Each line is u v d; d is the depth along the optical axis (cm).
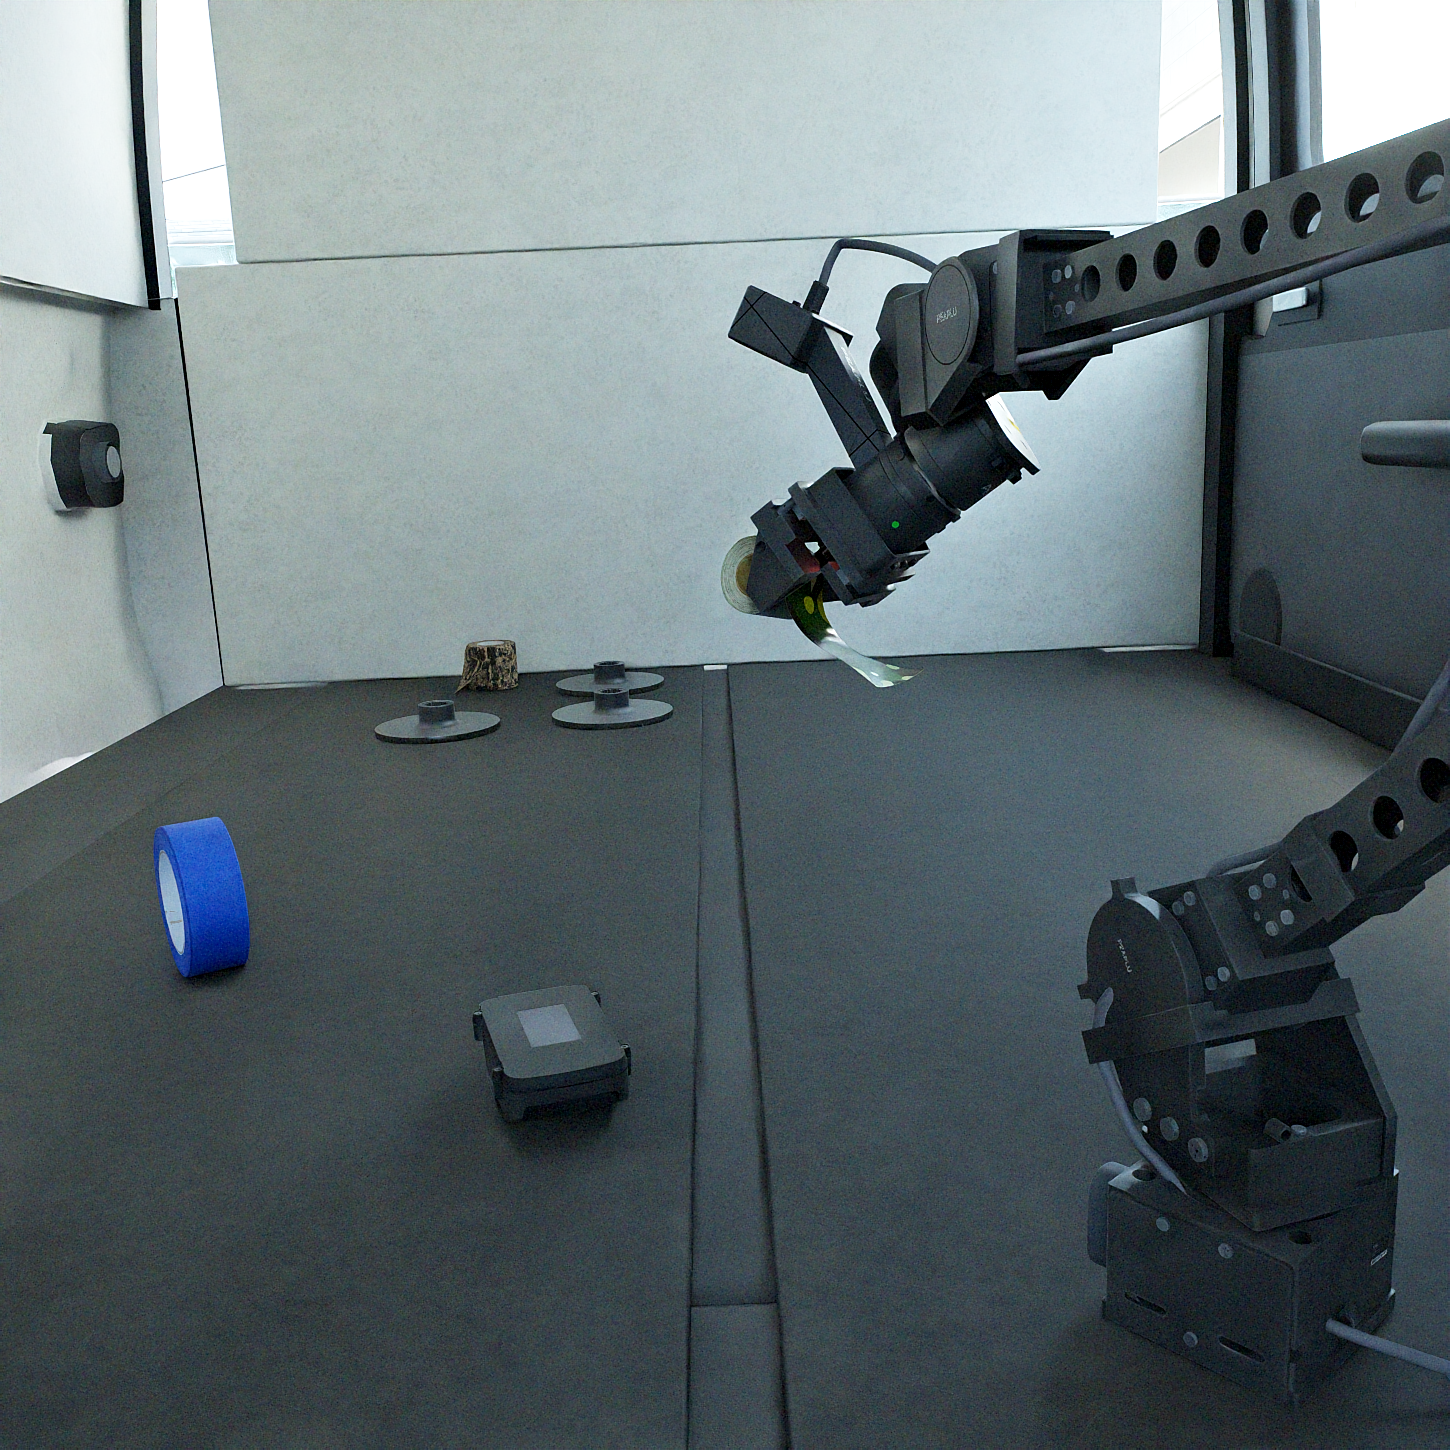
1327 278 185.3
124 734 228.5
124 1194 75.9
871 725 184.5
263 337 223.7
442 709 190.3
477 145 217.8
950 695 202.2
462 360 224.8
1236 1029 57.4
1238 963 56.1
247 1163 78.6
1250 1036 60.5
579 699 211.2
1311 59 202.3
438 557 231.6
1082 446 228.8
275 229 220.2
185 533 237.6
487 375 225.4
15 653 198.6
